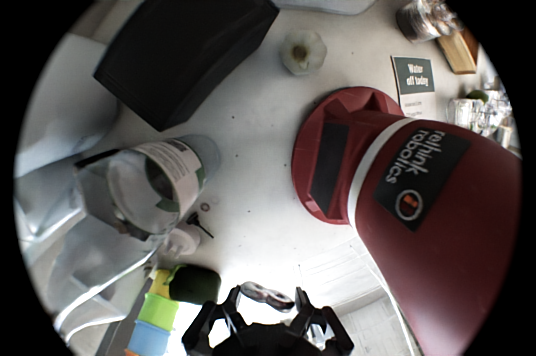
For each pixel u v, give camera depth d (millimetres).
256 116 159
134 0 61
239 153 178
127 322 258
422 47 101
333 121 129
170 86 71
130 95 64
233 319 97
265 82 143
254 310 2019
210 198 204
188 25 52
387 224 71
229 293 147
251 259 268
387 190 73
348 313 2613
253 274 293
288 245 254
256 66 134
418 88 133
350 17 100
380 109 131
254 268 282
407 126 73
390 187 71
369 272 1695
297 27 112
